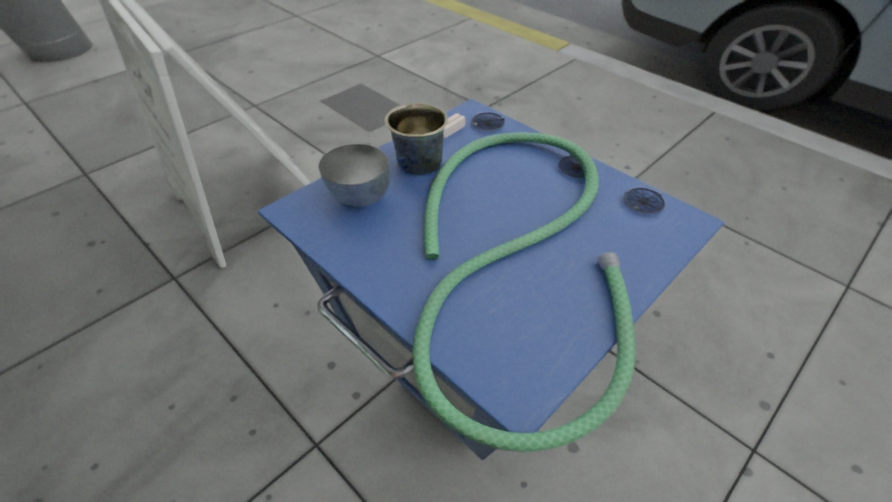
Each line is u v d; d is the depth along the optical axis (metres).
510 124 0.624
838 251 1.675
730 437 1.231
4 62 2.578
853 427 1.249
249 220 1.761
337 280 0.445
